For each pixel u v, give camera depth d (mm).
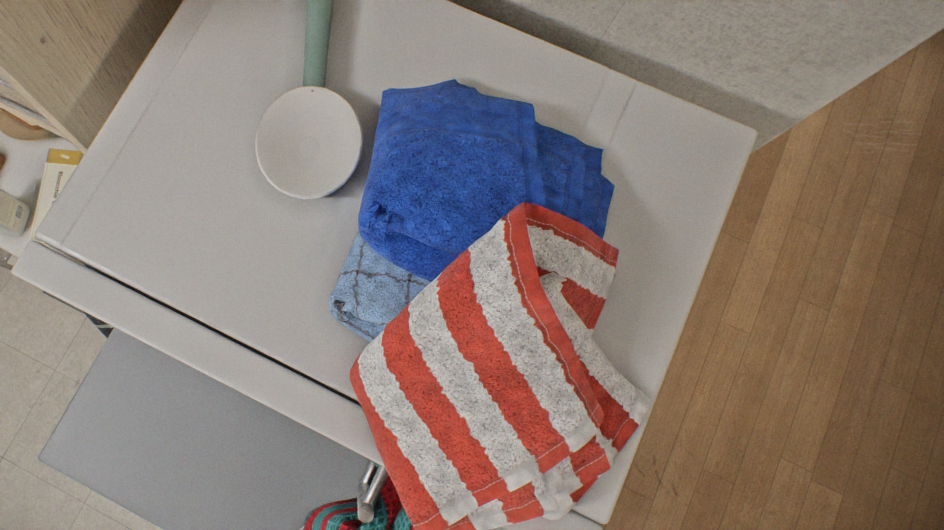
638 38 538
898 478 1750
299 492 629
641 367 395
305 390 397
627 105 437
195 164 432
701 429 1790
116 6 487
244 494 629
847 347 1836
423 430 361
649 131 432
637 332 400
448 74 445
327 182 408
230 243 419
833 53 462
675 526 1732
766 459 1768
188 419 647
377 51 450
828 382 1814
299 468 634
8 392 1849
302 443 639
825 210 1933
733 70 521
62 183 924
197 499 629
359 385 370
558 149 400
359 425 392
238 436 642
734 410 1800
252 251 417
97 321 995
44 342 1881
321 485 630
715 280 1889
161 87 447
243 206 424
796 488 1749
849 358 1828
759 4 453
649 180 424
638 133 432
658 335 400
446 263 368
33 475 1793
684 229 415
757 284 1884
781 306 1867
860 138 1986
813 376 1818
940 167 1959
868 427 1783
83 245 420
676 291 406
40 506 1773
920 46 2056
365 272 380
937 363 1821
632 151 429
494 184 365
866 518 1728
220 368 402
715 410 1801
